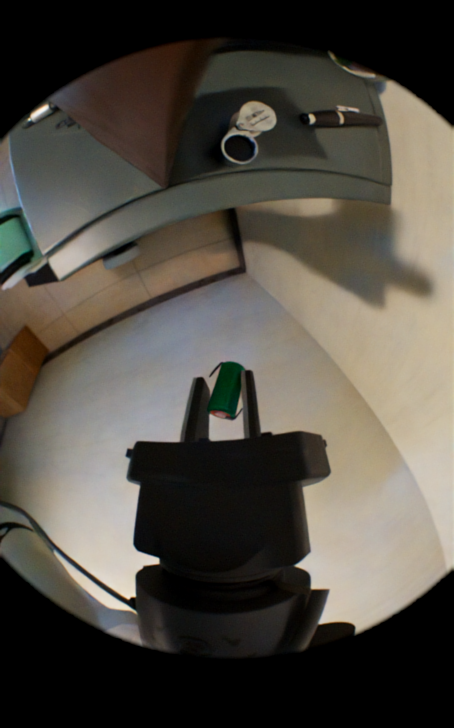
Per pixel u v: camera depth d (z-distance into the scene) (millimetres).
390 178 108
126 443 455
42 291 693
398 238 179
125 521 288
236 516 56
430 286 159
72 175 56
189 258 959
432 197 83
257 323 701
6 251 145
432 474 170
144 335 803
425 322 189
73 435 488
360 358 392
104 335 902
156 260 900
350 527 214
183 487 69
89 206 80
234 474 69
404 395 268
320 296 471
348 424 382
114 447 448
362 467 301
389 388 312
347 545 184
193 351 665
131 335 830
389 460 285
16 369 593
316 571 159
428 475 182
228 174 100
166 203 102
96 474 385
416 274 177
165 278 991
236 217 790
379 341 313
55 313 819
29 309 700
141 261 872
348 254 307
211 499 63
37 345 823
